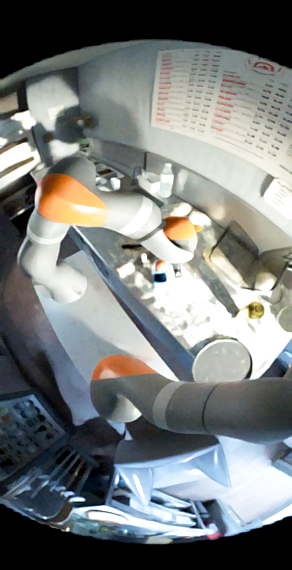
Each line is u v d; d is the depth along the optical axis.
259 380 0.211
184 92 0.463
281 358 1.579
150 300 0.964
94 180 0.361
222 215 1.115
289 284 1.010
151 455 0.781
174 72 0.301
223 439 1.324
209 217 1.225
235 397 0.204
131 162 1.358
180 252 0.562
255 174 0.733
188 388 0.315
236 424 0.172
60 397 1.445
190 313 0.948
